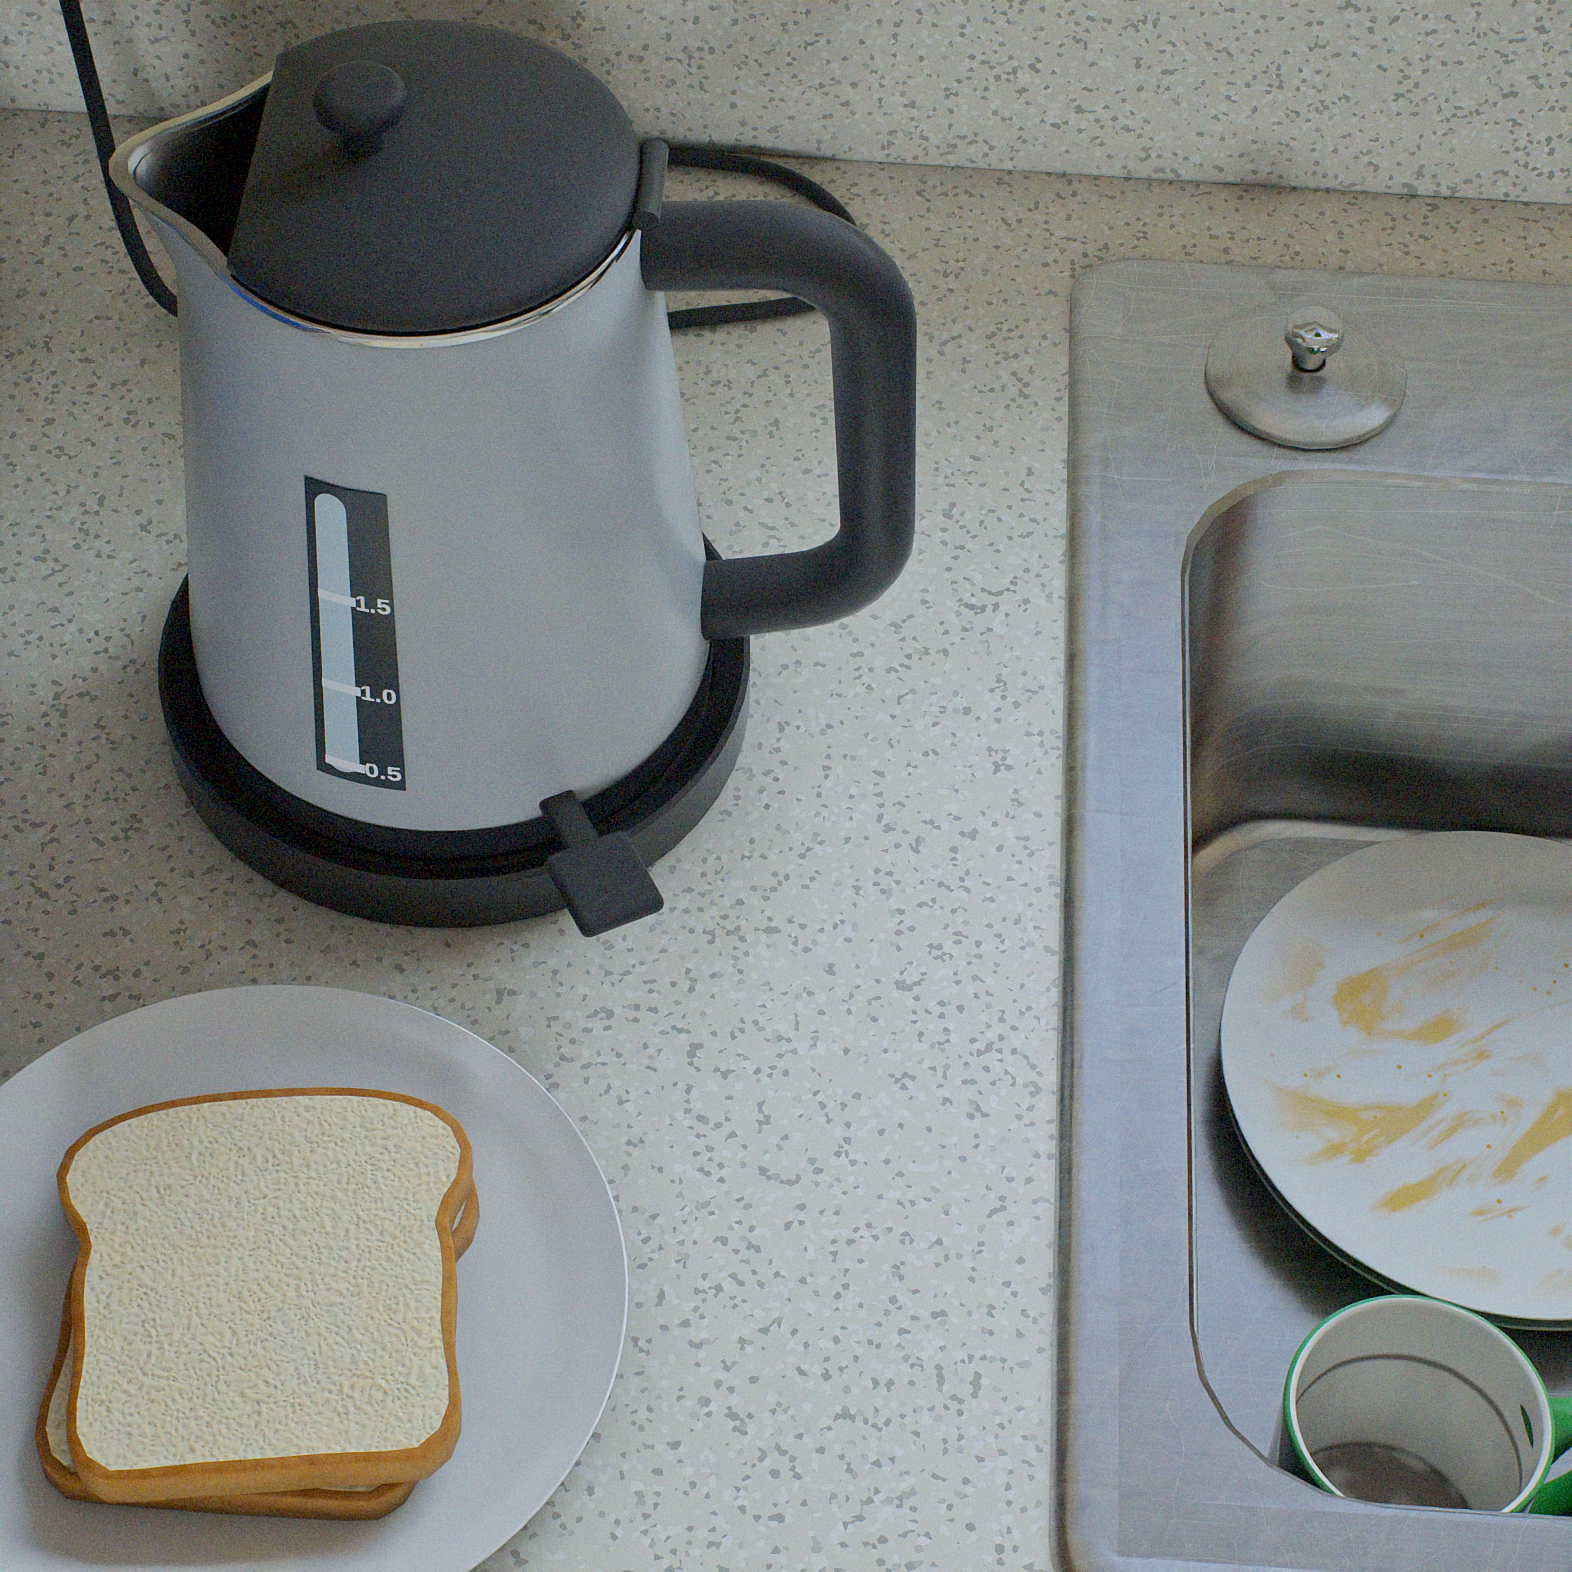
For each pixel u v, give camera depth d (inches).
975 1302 35.89
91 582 41.95
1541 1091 45.17
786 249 34.37
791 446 43.71
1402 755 47.36
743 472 43.40
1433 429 44.05
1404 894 46.88
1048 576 42.40
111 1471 33.04
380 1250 34.66
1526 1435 39.17
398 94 33.45
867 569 38.02
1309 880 46.59
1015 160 46.95
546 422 34.25
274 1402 33.55
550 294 33.22
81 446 43.40
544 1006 38.14
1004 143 46.72
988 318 45.29
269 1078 36.98
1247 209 46.77
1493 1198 44.10
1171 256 46.14
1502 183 46.71
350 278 32.98
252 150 35.86
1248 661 45.85
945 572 42.40
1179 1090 37.52
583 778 38.06
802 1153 37.00
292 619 36.16
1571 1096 45.13
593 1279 35.21
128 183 34.24
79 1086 36.62
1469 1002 46.05
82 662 41.14
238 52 46.33
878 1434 34.89
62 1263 35.62
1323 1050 45.42
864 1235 36.37
